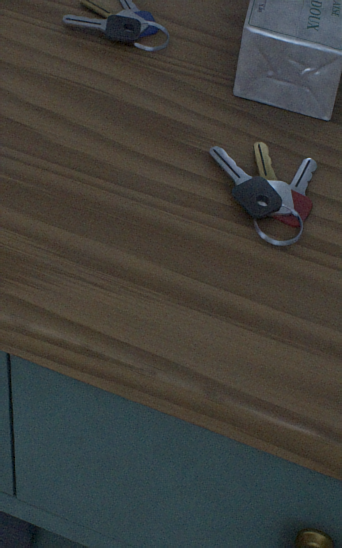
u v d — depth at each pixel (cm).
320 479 37.3
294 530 40.2
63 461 43.1
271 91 46.9
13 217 39.2
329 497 37.9
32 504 46.7
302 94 46.5
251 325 36.7
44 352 35.8
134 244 39.0
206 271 38.5
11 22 49.8
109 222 39.8
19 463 44.6
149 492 42.3
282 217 41.2
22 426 42.4
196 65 49.3
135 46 49.8
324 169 44.4
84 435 41.2
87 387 38.8
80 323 35.6
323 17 46.5
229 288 38.0
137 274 37.8
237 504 40.5
